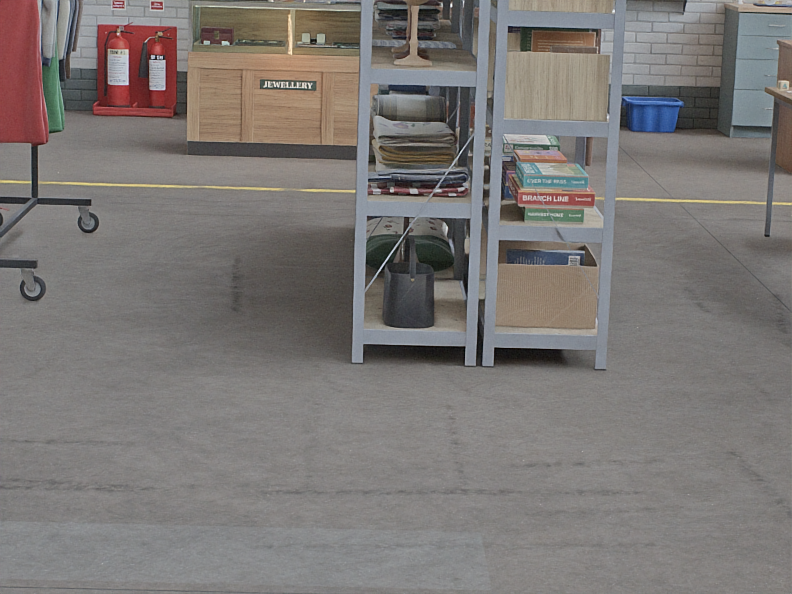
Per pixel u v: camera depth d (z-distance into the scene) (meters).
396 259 6.897
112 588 4.231
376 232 7.666
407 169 6.760
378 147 6.653
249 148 11.238
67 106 13.333
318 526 4.691
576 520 4.800
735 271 8.176
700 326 7.077
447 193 6.366
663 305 7.429
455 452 5.358
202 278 7.665
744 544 4.659
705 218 9.551
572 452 5.395
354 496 4.936
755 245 8.827
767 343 6.833
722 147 12.426
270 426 5.561
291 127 11.224
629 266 8.212
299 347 6.546
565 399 5.971
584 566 4.468
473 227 6.250
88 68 13.281
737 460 5.369
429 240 7.437
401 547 4.558
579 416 5.777
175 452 5.273
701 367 6.444
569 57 6.176
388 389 6.023
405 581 4.332
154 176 10.368
